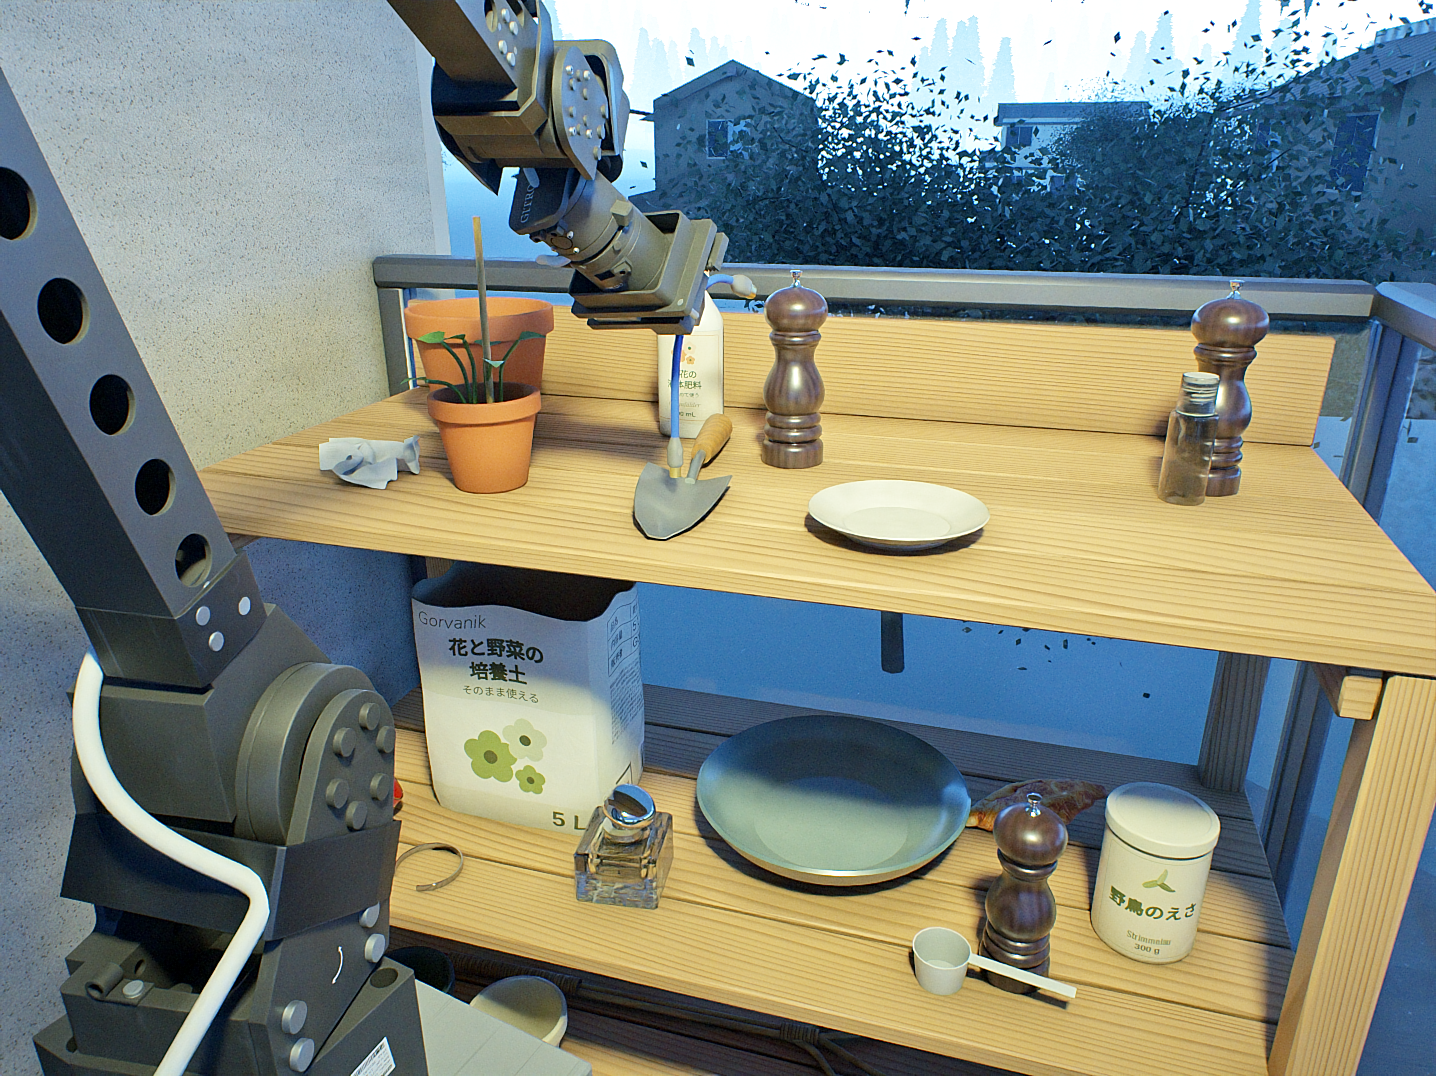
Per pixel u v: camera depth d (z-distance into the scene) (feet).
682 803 3.402
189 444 3.149
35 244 0.791
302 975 1.083
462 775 3.283
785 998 2.620
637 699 3.347
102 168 2.763
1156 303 3.145
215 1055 1.054
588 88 1.905
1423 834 1.995
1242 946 2.783
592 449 3.118
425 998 1.484
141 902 1.069
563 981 3.722
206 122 3.085
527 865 3.118
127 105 2.817
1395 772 1.966
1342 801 2.096
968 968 2.713
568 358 3.725
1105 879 2.755
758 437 3.238
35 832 2.772
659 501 2.582
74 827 1.110
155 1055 1.072
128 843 1.086
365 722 1.166
